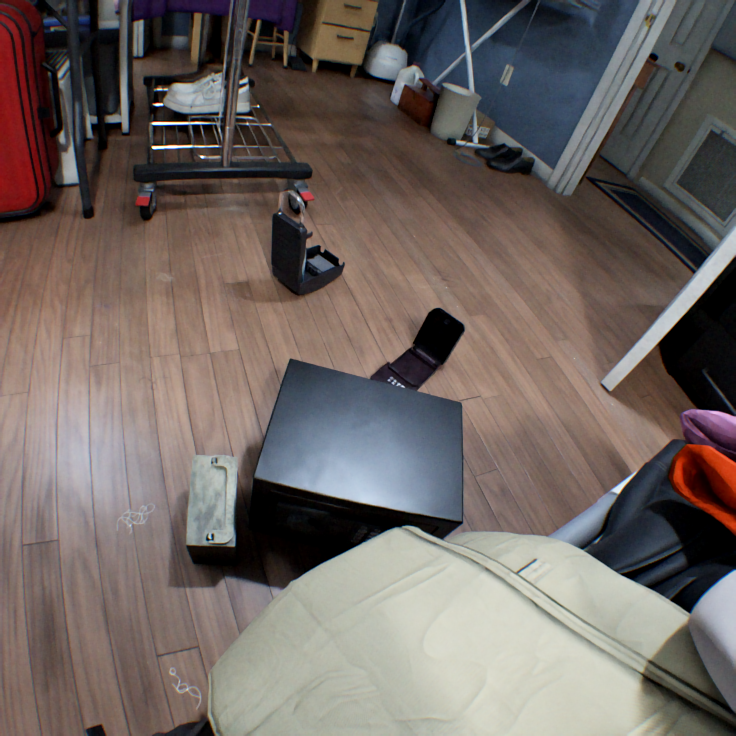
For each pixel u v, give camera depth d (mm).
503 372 955
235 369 781
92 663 420
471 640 246
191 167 972
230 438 689
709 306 1341
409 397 593
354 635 258
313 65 2372
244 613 519
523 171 1947
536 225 1568
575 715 191
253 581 551
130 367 724
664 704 170
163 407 691
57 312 756
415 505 488
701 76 2061
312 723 211
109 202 1029
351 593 296
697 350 1038
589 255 1534
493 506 723
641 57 1386
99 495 566
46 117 743
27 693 367
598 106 1587
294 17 1149
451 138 1938
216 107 1245
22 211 839
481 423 841
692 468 327
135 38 1917
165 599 502
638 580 281
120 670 426
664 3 1185
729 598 165
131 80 1433
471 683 226
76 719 369
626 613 228
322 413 541
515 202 1669
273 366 808
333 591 302
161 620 483
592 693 196
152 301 838
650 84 2422
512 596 266
